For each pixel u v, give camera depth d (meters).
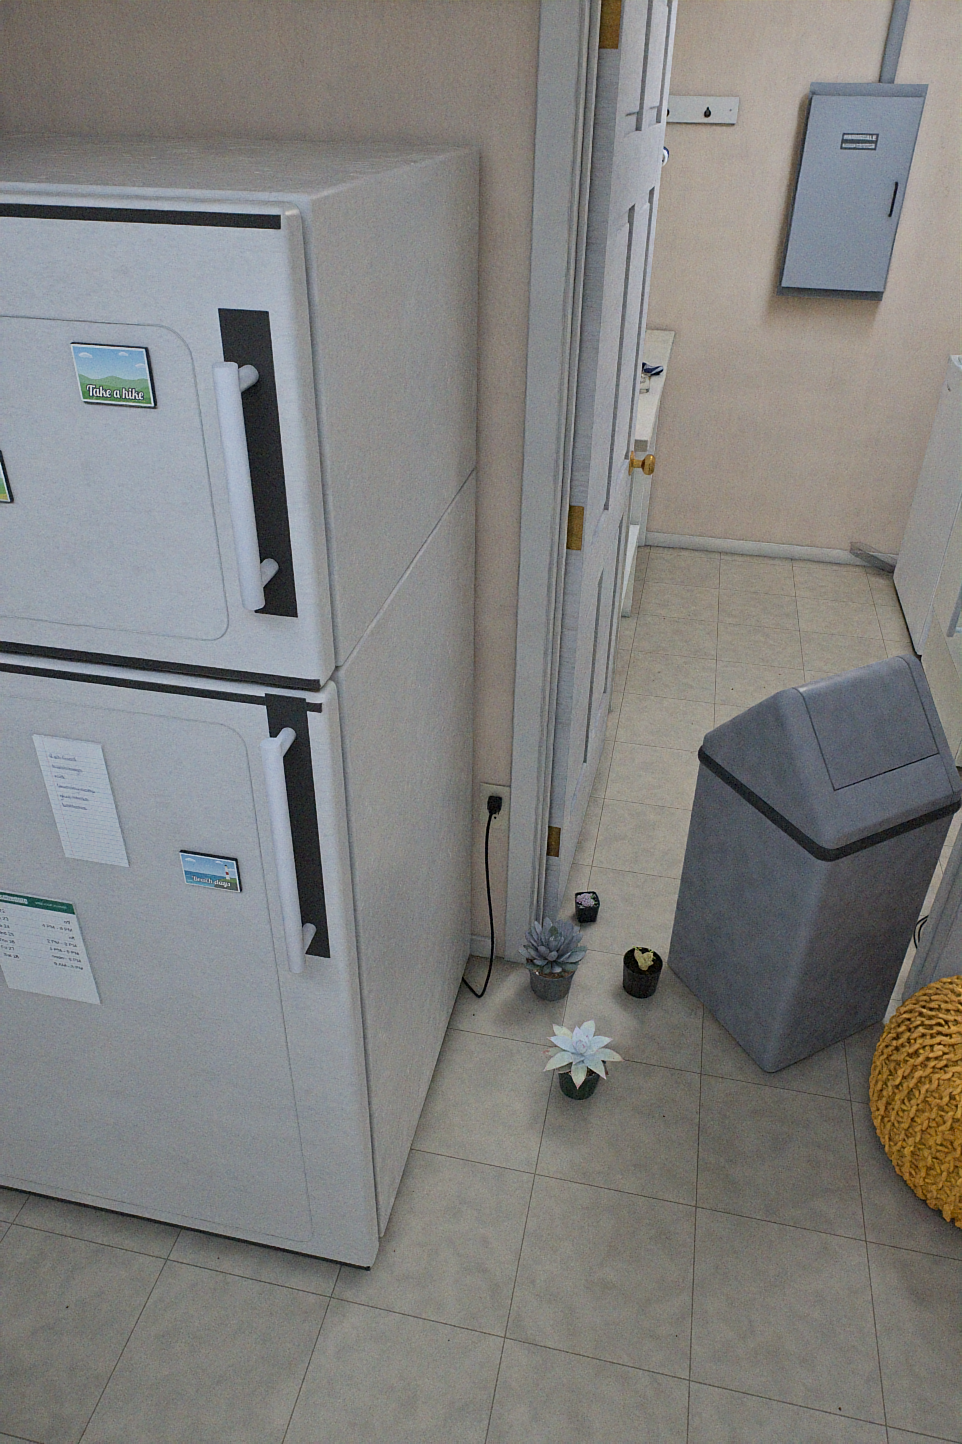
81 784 1.239
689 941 2.260
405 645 1.413
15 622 1.130
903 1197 1.905
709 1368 1.649
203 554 1.031
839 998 2.089
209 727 1.153
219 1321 1.700
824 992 2.043
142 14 1.500
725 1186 1.919
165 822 1.250
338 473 1.051
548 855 2.371
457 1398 1.607
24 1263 1.777
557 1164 1.952
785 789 1.837
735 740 1.933
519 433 1.719
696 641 3.749
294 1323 1.699
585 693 2.420
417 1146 1.981
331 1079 1.461
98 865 1.319
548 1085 2.104
